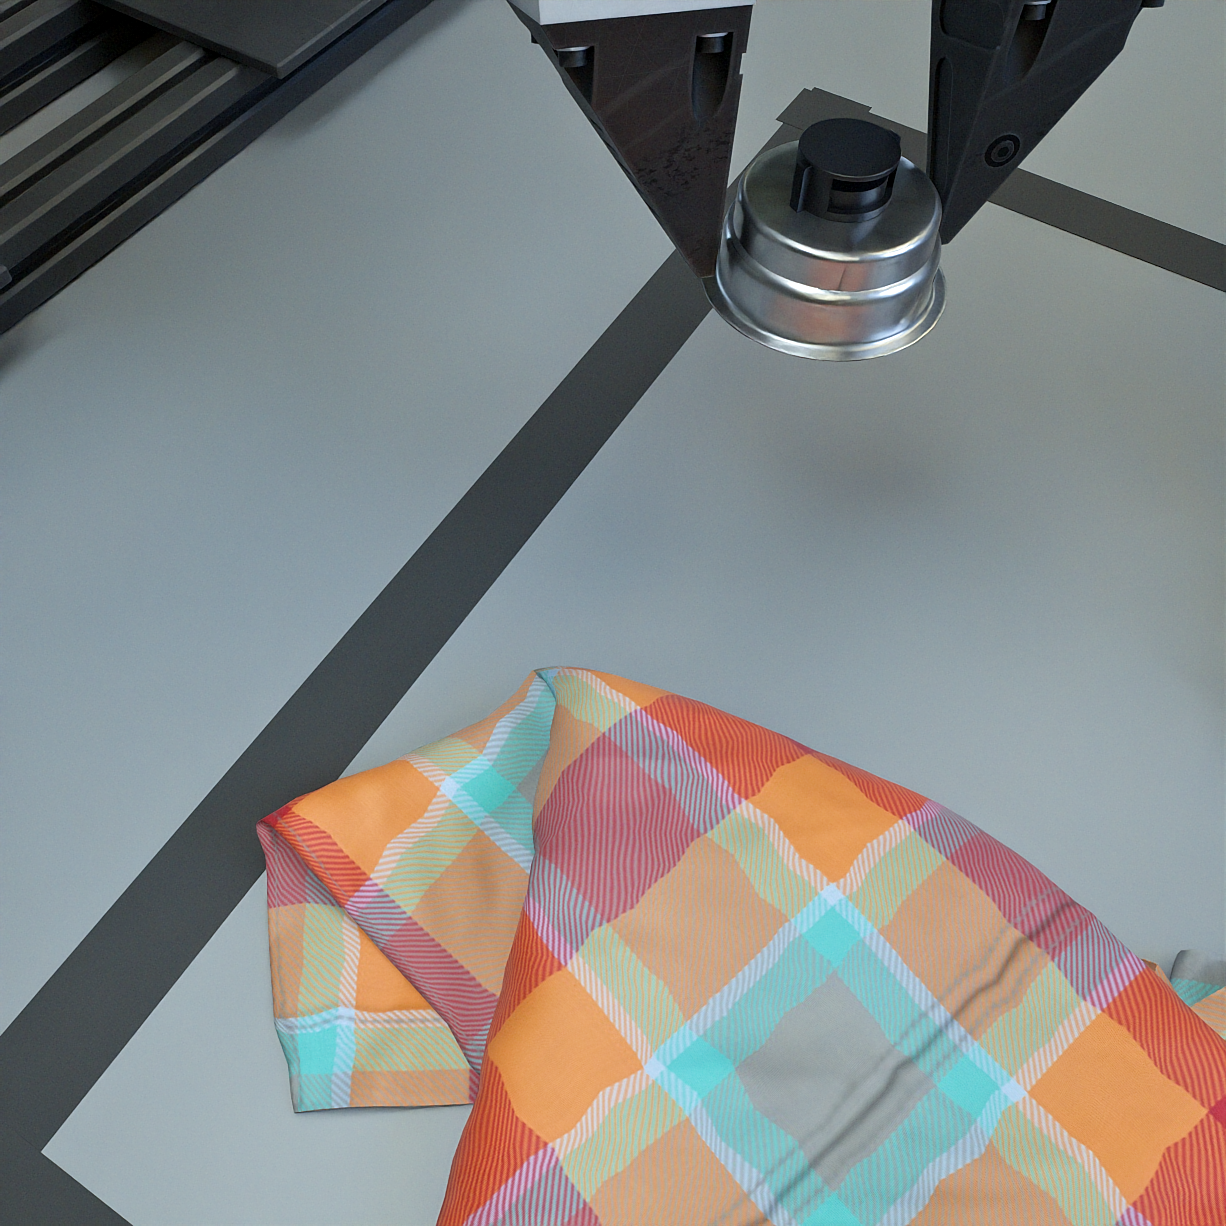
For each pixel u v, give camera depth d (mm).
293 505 365
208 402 387
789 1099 255
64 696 326
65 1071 273
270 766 316
